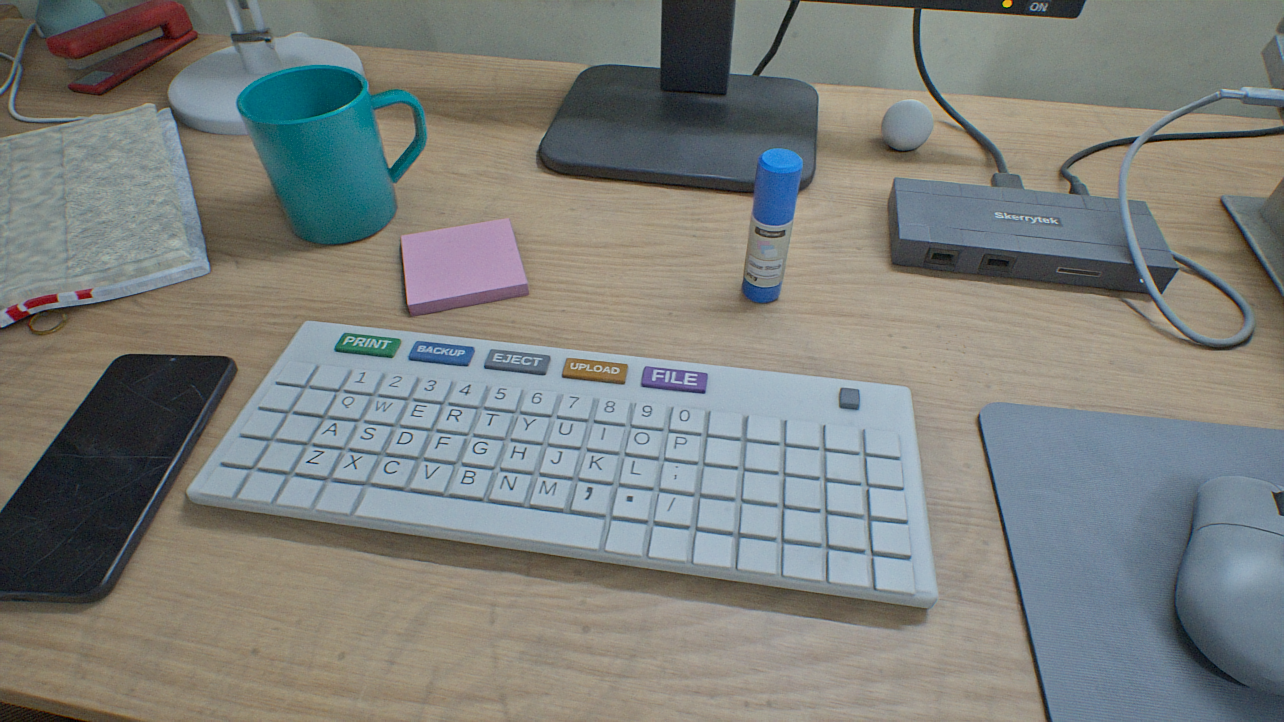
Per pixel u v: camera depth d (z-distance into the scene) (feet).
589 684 1.006
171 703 0.992
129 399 1.334
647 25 2.431
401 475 1.182
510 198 1.836
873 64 2.379
